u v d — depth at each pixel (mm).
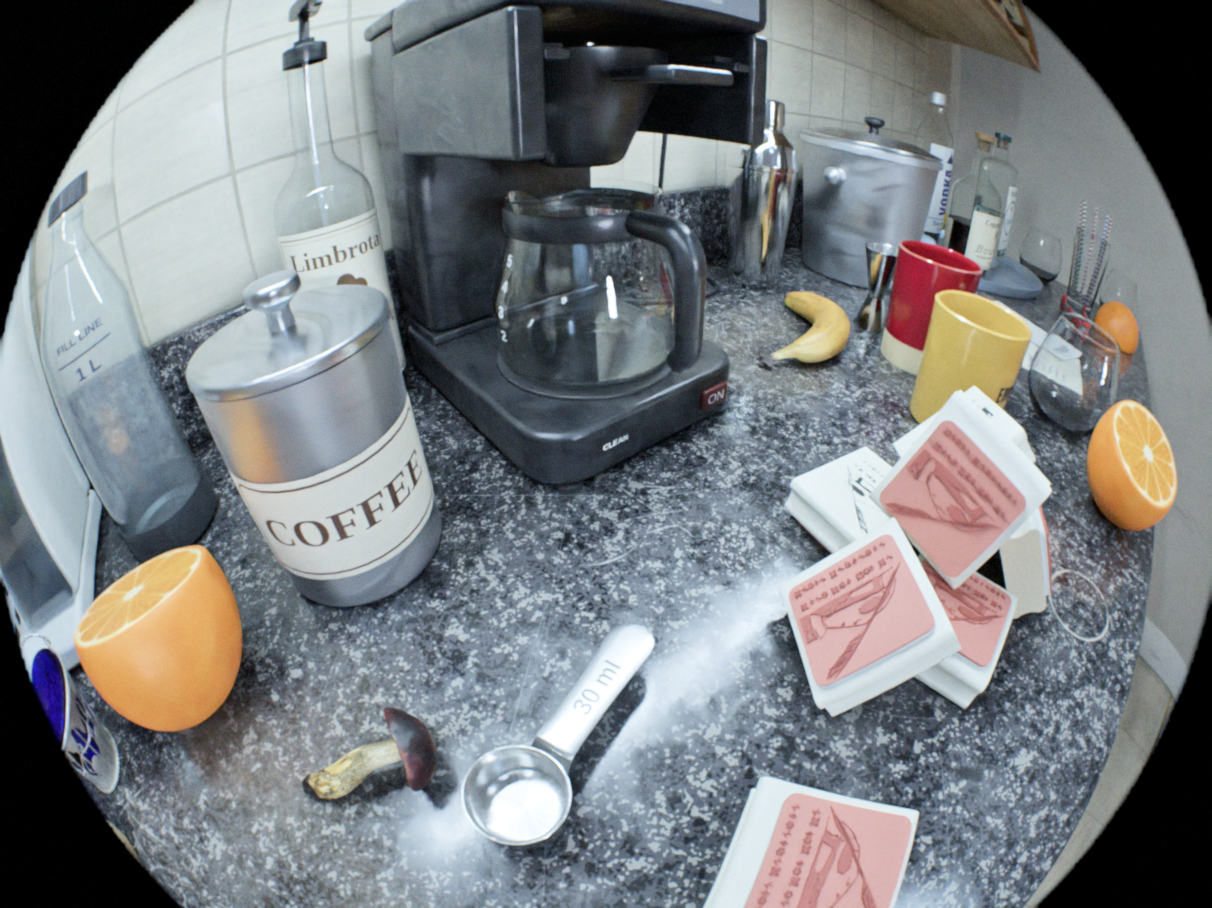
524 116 186
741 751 197
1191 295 564
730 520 303
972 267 397
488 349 383
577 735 184
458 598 262
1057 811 136
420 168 311
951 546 206
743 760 193
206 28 194
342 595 246
